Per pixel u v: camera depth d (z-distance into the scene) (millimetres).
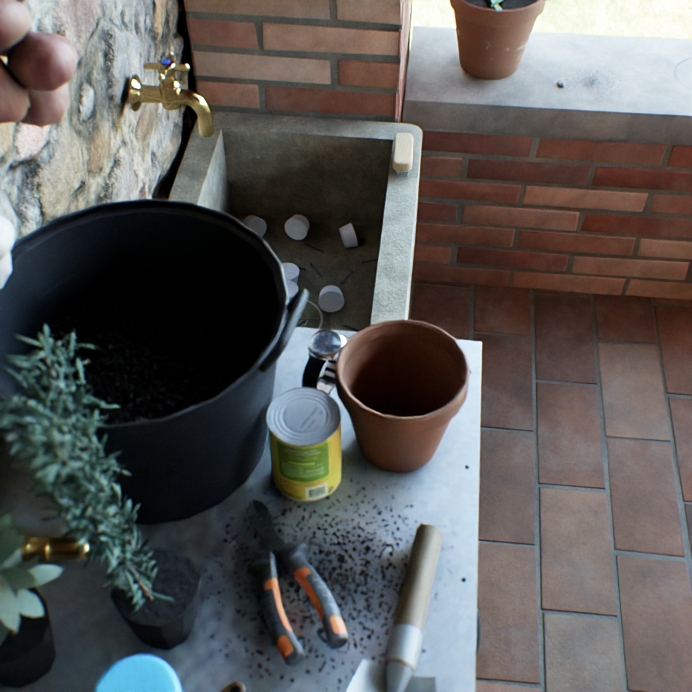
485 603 1892
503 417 2194
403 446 1012
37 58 885
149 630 894
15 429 730
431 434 1005
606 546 1976
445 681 917
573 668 1806
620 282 2416
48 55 886
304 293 921
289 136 1911
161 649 939
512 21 1969
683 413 2200
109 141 1484
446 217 2321
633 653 1826
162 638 909
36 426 654
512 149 2159
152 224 1068
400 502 1048
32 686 916
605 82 2104
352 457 1087
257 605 969
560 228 2307
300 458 990
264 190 2019
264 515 1024
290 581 986
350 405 985
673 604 1892
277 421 994
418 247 2400
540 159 2173
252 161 1967
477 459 1085
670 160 2134
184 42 1913
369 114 1929
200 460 952
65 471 657
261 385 956
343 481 1066
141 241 1078
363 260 1984
